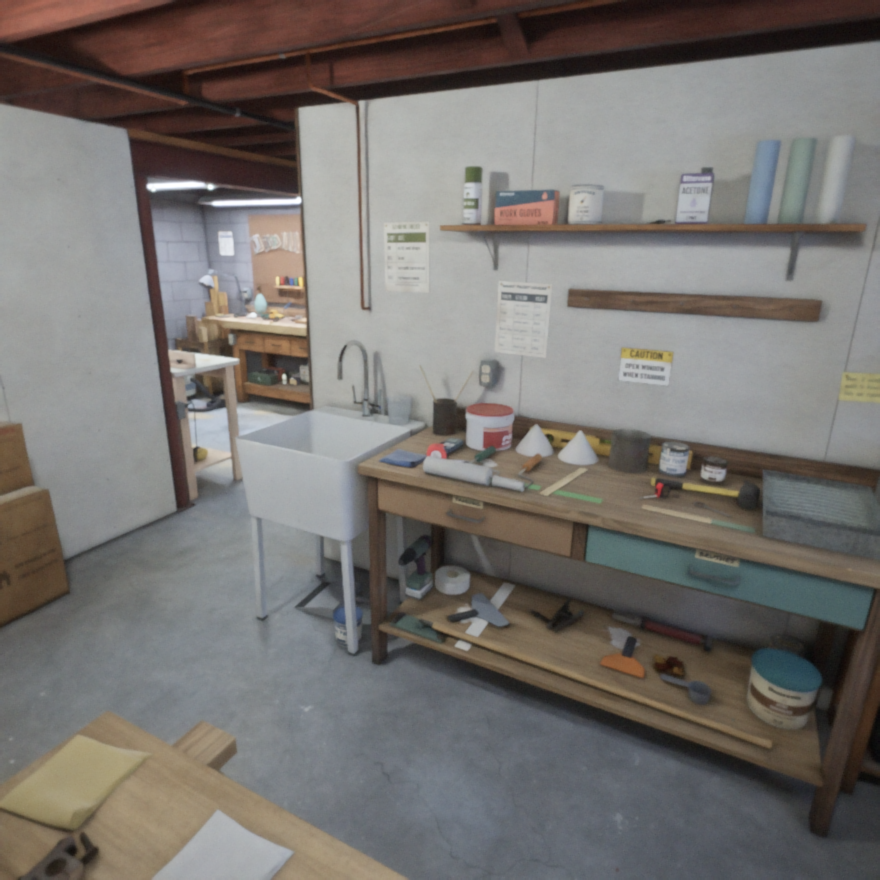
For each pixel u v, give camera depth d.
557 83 2.008
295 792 1.792
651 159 1.937
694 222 1.817
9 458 2.563
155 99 2.542
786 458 1.962
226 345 6.518
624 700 1.924
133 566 3.033
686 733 1.796
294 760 1.904
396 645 2.465
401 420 2.624
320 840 0.864
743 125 1.798
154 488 3.479
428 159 2.292
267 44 1.758
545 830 1.688
